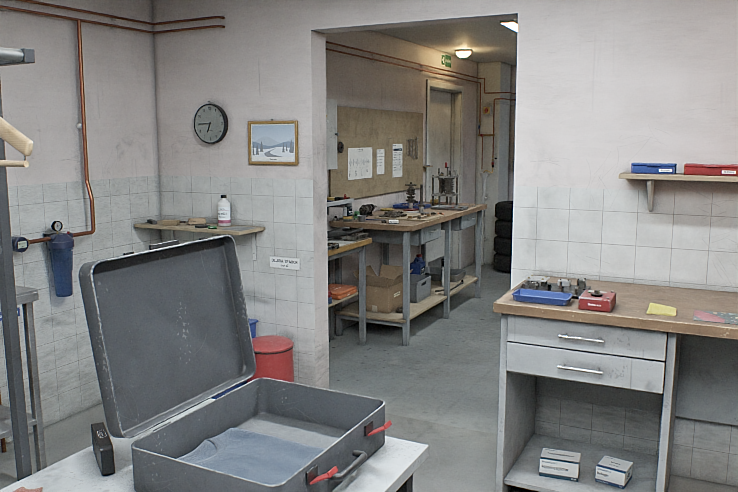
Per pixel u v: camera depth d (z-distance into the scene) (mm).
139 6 4038
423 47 6612
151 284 1661
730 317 2470
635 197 3025
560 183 3168
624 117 3002
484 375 4450
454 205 6317
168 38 4105
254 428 1823
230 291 1917
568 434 3305
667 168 2819
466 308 6194
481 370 4546
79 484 1526
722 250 2892
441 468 3195
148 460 1454
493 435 3549
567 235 3184
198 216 4177
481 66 8065
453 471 3165
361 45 5491
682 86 2879
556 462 2877
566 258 3200
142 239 4193
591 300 2582
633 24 2934
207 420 1719
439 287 6139
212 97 4011
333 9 3579
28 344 2899
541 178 3205
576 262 3182
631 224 3048
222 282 1893
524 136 3215
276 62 3780
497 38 6079
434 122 7274
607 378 2592
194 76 4052
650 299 2766
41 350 3590
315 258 3854
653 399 3062
